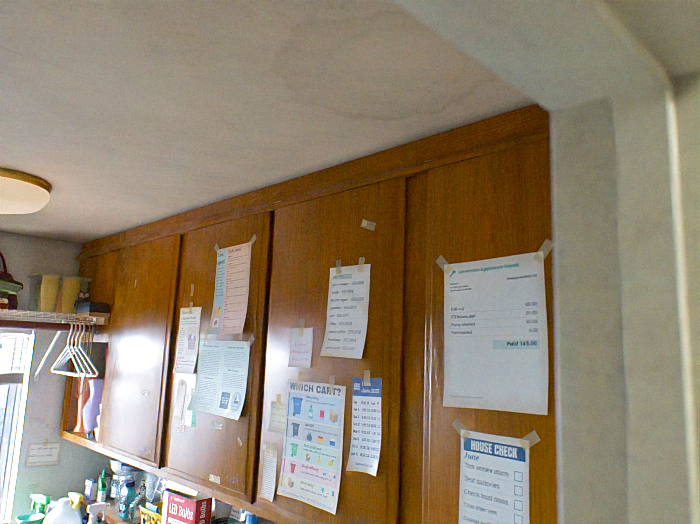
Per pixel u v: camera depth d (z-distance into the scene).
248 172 1.538
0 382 2.461
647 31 0.286
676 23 0.279
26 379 2.543
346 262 1.338
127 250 2.282
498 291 1.032
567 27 0.265
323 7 0.789
